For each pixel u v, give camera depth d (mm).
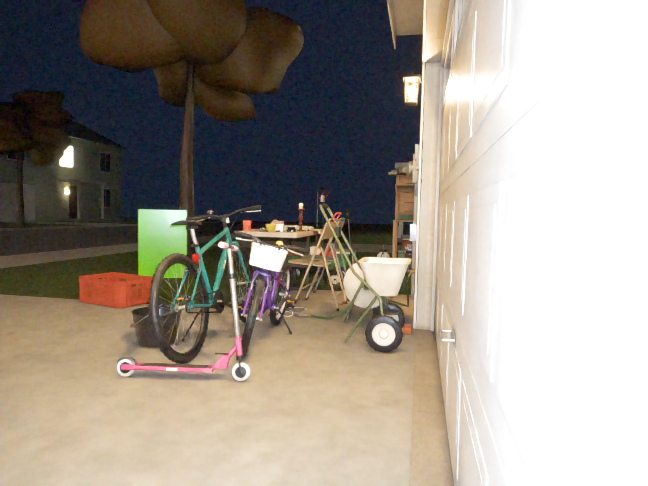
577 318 408
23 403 2232
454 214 1997
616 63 359
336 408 2258
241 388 2484
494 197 905
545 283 515
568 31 483
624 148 330
